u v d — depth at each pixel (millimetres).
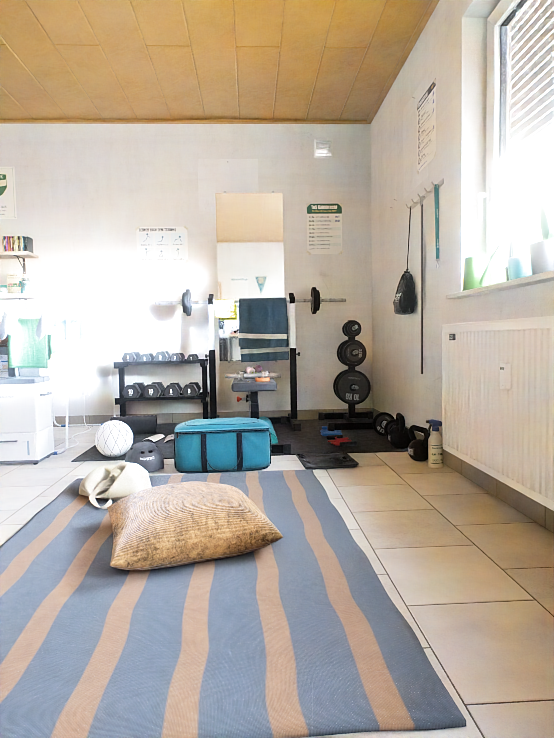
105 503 2091
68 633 1158
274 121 4018
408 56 3115
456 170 2442
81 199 4013
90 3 2608
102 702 926
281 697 929
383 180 3744
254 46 3022
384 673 992
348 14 2736
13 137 3961
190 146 4033
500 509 1948
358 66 3262
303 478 2388
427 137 2818
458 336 2156
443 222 2618
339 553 1548
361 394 3832
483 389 1936
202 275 4093
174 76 3341
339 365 4189
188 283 4090
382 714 883
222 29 2847
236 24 2804
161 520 1481
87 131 3987
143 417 3638
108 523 1859
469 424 2067
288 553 1568
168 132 4018
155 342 4103
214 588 1355
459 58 2380
